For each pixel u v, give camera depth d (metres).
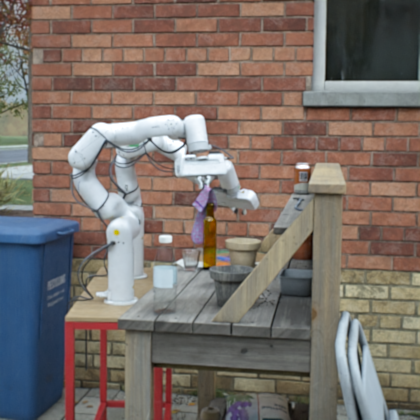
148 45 3.973
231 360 1.990
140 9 3.966
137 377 2.029
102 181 4.066
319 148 3.859
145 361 2.022
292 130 3.876
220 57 3.912
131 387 2.034
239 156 3.935
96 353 4.144
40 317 3.625
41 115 4.098
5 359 3.648
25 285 3.576
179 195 4.001
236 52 3.897
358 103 3.781
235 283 2.119
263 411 2.913
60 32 4.048
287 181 3.898
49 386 3.807
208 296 2.293
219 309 2.127
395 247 3.828
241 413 2.907
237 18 3.890
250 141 3.923
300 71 3.849
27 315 3.593
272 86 3.878
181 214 4.006
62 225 3.789
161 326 1.995
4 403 3.679
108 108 4.032
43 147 4.116
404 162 3.792
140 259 3.270
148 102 3.993
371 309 3.875
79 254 4.117
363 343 2.045
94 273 4.114
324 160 3.860
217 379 4.035
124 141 2.784
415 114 3.767
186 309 2.124
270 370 2.012
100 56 4.019
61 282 3.848
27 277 3.568
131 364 2.029
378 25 4.923
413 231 3.809
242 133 3.920
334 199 1.908
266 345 1.971
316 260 1.926
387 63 4.930
